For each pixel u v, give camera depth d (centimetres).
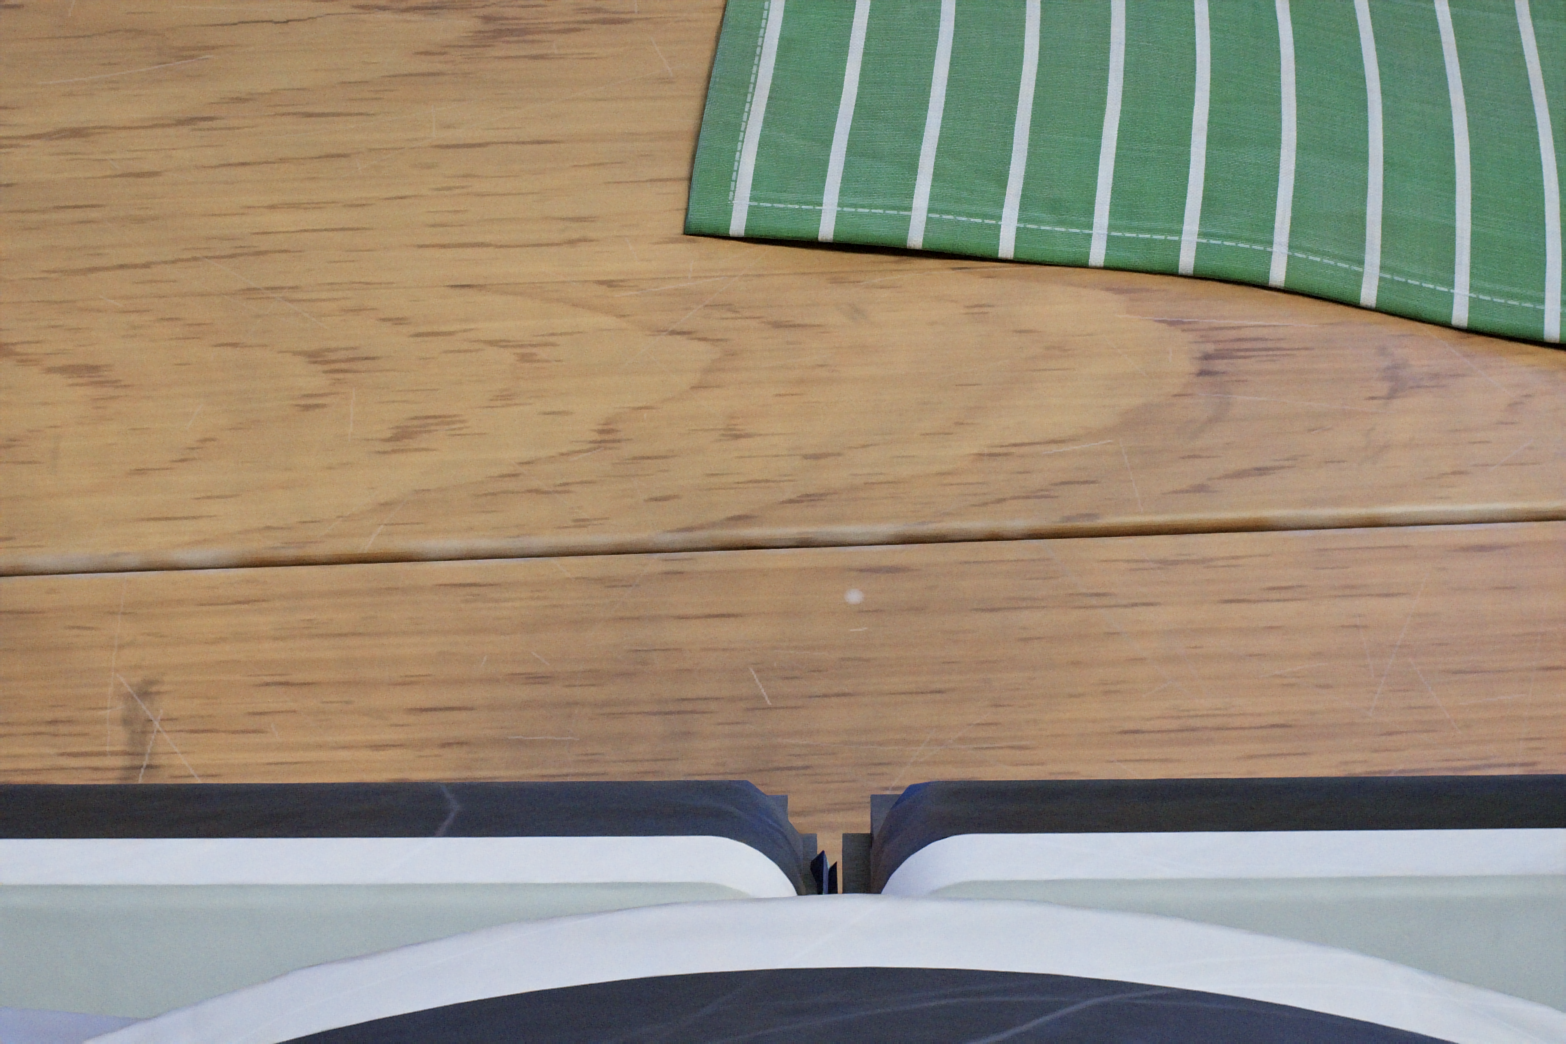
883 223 78.6
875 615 73.7
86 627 73.7
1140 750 71.9
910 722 72.3
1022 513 74.9
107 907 8.2
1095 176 79.5
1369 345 77.1
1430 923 8.2
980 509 75.0
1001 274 78.3
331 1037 5.5
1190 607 73.7
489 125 80.7
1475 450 75.7
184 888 8.2
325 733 72.3
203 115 80.9
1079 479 75.4
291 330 77.7
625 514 75.1
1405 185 79.2
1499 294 77.6
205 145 80.5
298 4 82.7
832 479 75.5
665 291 78.1
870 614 73.7
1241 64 81.3
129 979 8.2
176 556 74.7
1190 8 82.2
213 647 73.4
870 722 72.3
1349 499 75.0
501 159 80.1
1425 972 5.9
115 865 8.4
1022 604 73.8
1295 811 8.8
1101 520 74.9
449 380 76.9
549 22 82.3
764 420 76.3
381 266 78.6
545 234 79.0
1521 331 77.0
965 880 8.2
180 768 71.9
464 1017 5.4
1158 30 81.8
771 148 79.9
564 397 76.7
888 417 76.3
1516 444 75.7
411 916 8.2
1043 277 78.2
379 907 8.2
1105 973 5.5
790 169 79.6
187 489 75.5
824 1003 5.3
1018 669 72.9
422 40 82.0
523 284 78.3
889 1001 5.3
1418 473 75.4
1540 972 8.2
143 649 73.4
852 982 5.4
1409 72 81.1
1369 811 8.8
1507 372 76.7
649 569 74.3
